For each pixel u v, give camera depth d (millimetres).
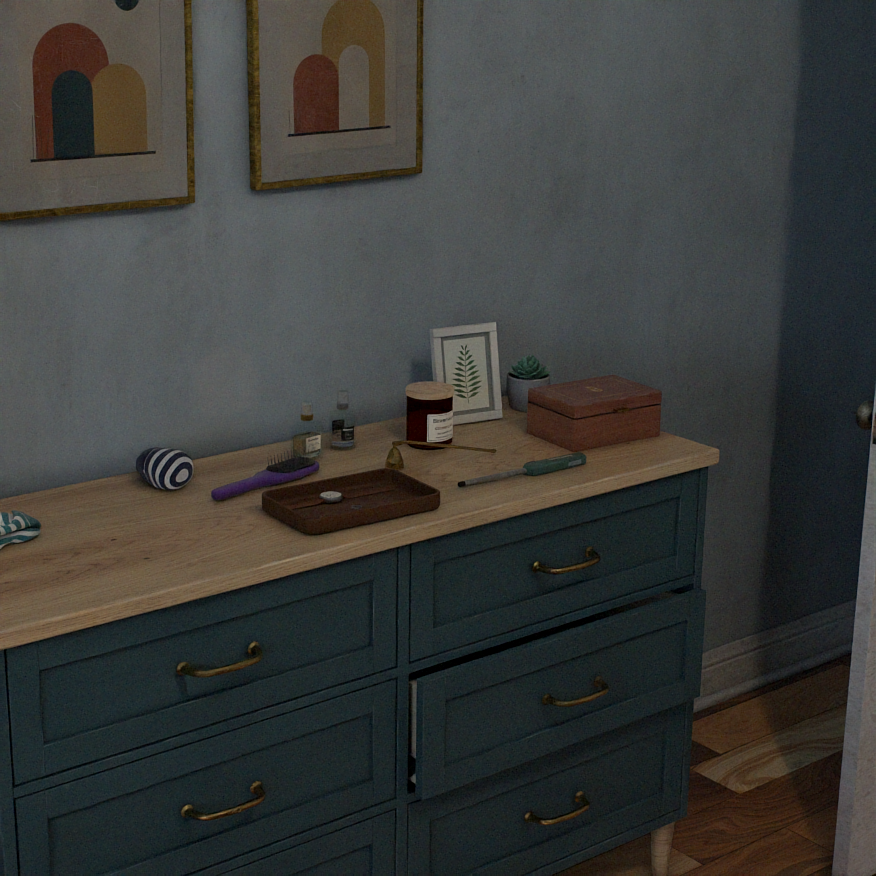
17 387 2790
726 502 3981
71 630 2338
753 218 3811
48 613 2331
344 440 3049
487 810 2967
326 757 2708
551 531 2906
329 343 3162
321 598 2626
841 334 4103
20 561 2515
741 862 3400
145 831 2521
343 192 3103
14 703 2324
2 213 2683
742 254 3816
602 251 3544
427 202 3229
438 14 3143
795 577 4212
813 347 4048
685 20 3538
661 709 3130
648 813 3233
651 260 3640
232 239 2980
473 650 2843
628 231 3577
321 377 3169
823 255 3992
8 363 2771
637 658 3067
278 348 3094
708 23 3582
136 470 2967
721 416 3899
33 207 2716
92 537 2616
